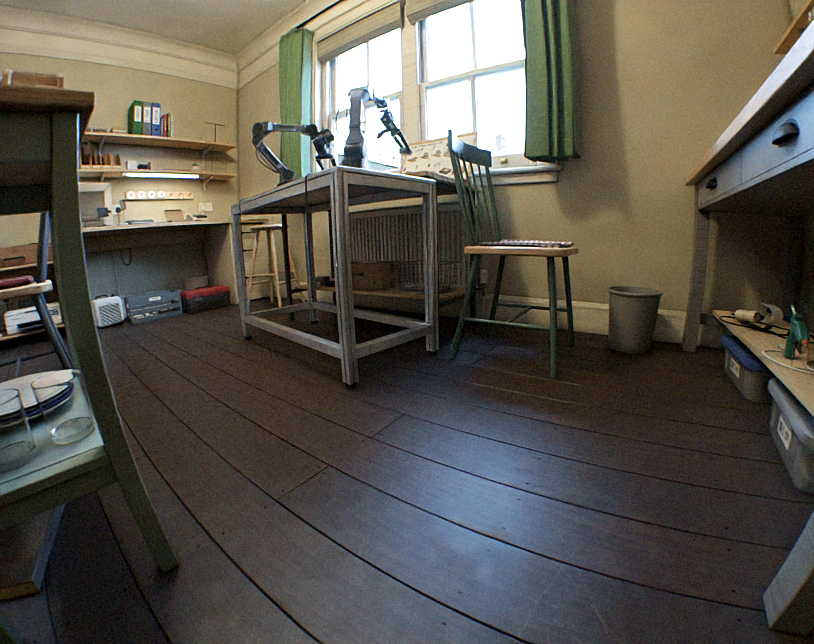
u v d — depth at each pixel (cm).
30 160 24.9
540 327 118.3
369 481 67.9
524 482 65.2
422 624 36.7
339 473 70.4
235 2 202.2
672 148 129.6
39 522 40.3
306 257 198.3
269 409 99.2
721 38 101.6
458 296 171.0
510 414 93.9
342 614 38.1
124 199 238.0
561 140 145.8
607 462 68.1
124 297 227.5
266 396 108.1
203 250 309.2
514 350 148.4
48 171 43.3
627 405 92.4
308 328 197.0
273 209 175.6
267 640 33.0
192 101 270.0
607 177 150.5
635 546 44.9
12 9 118.0
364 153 123.5
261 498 61.1
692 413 82.7
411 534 53.4
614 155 146.0
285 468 71.4
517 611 37.6
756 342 80.2
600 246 160.1
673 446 69.7
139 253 256.7
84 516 47.7
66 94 25.0
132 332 196.1
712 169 91.8
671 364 120.1
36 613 26.5
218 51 267.9
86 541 42.2
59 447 34.2
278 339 175.4
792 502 43.1
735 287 125.8
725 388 94.4
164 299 237.2
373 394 110.1
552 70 136.1
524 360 135.7
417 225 208.8
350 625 36.5
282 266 309.3
